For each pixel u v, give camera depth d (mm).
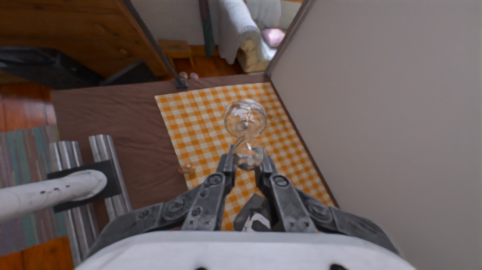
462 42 189
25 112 1025
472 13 176
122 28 799
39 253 848
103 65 1025
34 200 238
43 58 687
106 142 414
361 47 297
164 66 1251
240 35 906
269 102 647
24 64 659
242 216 469
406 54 241
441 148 247
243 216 469
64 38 773
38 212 893
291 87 568
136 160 443
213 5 1075
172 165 466
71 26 724
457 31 190
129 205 400
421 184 294
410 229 352
